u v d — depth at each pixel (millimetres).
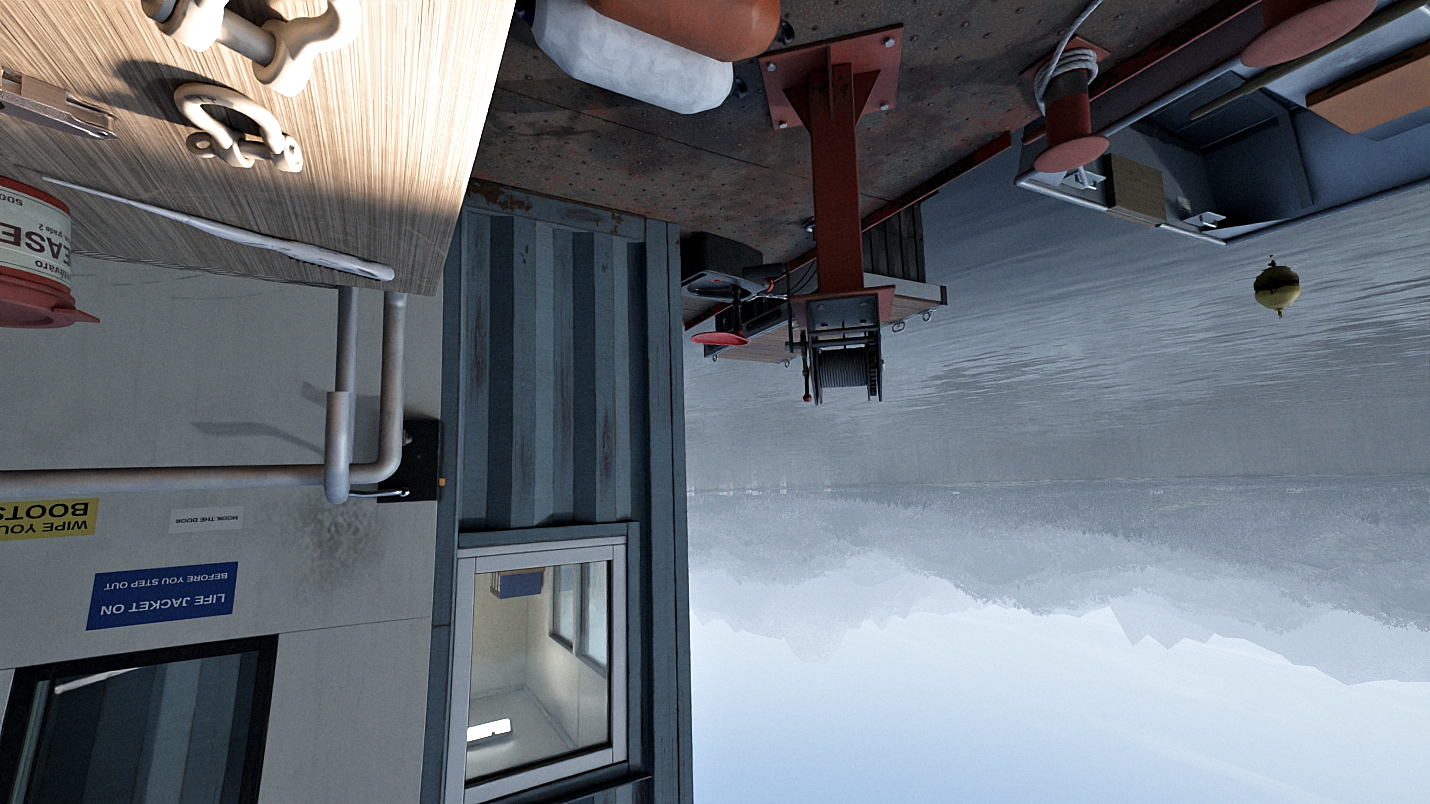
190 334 1430
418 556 1478
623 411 2203
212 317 1445
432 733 1441
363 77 368
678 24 1167
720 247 2511
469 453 1944
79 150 448
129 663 1330
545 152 1888
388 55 350
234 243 591
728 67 1395
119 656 1328
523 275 2069
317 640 1408
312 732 1385
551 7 1206
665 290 2328
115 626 1332
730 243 2551
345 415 676
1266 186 2941
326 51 348
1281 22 1186
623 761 2024
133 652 1336
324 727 1391
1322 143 2790
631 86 1330
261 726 1365
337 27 312
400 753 1419
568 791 1922
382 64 357
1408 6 1913
